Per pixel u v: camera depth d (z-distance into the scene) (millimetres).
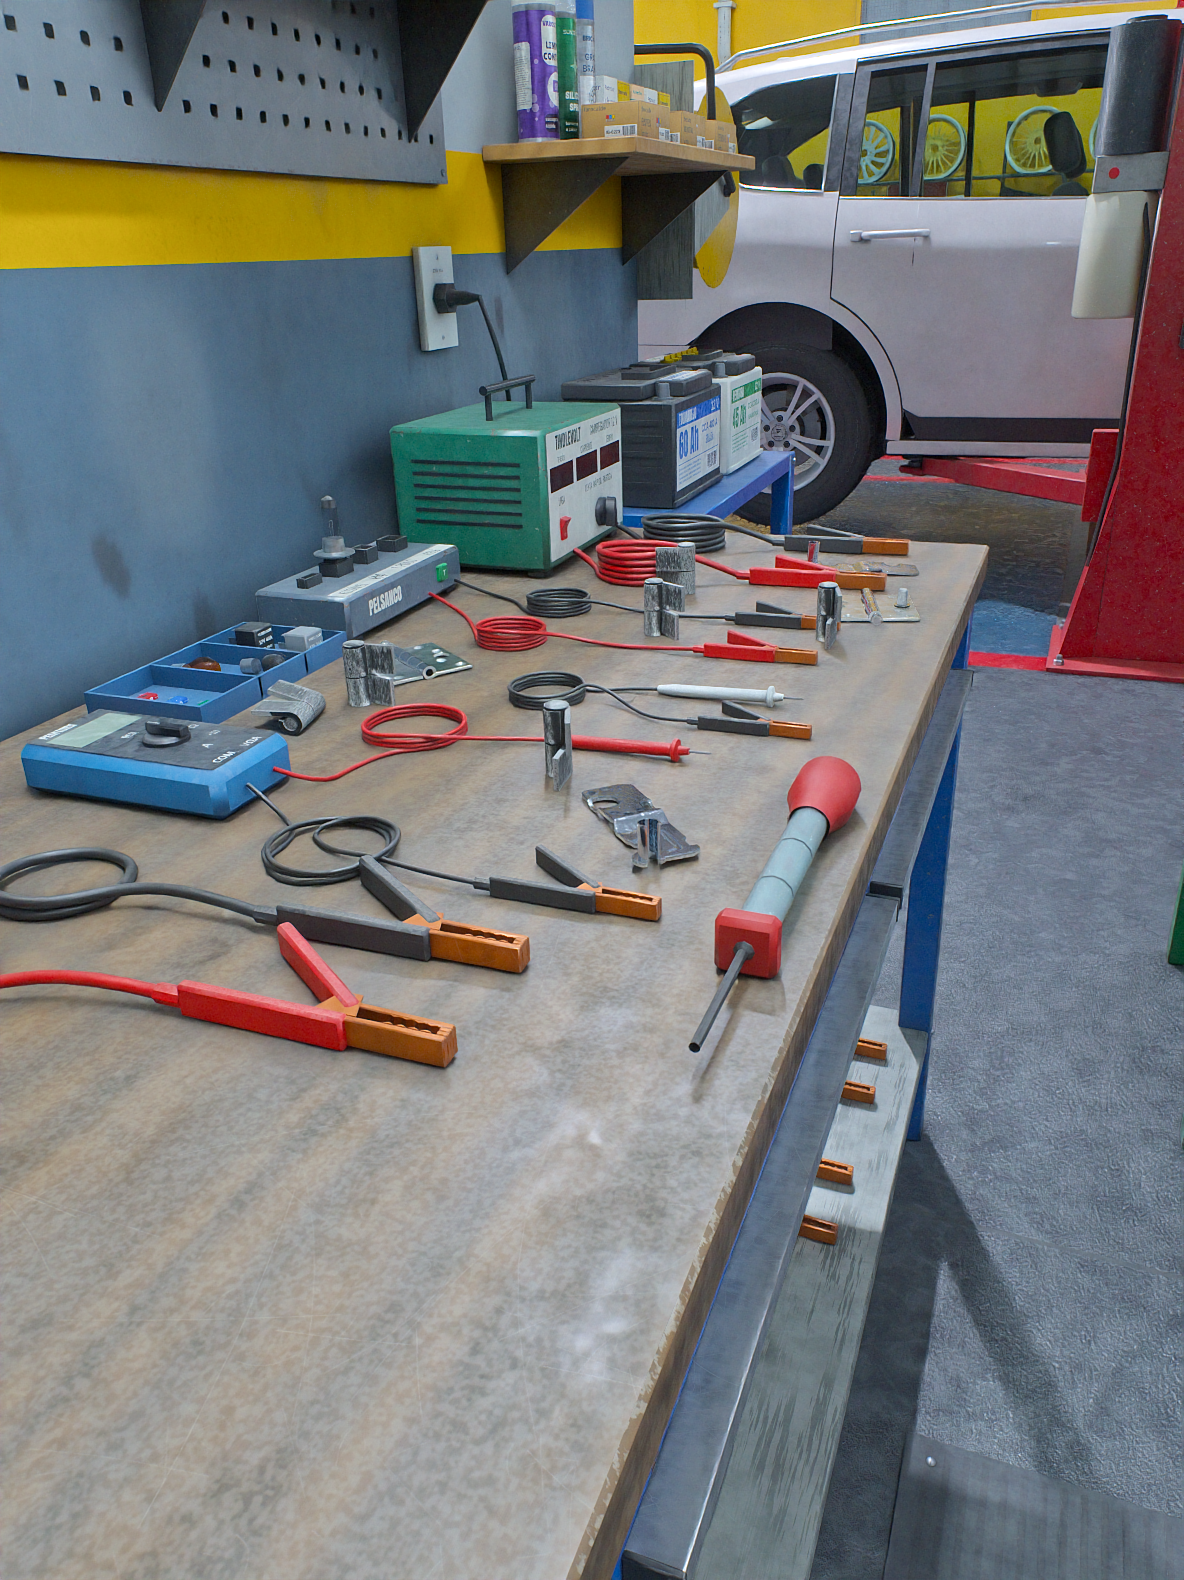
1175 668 3698
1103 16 4038
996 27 4151
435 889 738
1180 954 2239
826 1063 724
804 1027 628
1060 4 4119
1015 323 4198
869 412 4580
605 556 1386
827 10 8942
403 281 1490
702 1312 476
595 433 1495
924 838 1634
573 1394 412
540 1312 444
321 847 796
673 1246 470
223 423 1213
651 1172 508
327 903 727
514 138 1715
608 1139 527
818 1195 1459
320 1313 447
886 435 4540
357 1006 595
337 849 779
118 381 1078
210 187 1158
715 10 9206
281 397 1294
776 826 803
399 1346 432
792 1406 1200
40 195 980
